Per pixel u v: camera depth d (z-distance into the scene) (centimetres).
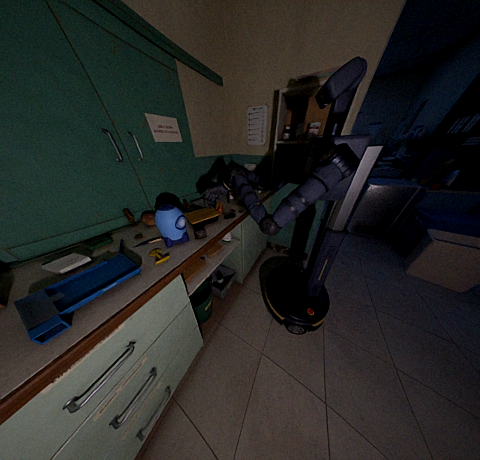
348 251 202.9
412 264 166.1
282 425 82.7
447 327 127.9
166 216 62.2
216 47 117.3
